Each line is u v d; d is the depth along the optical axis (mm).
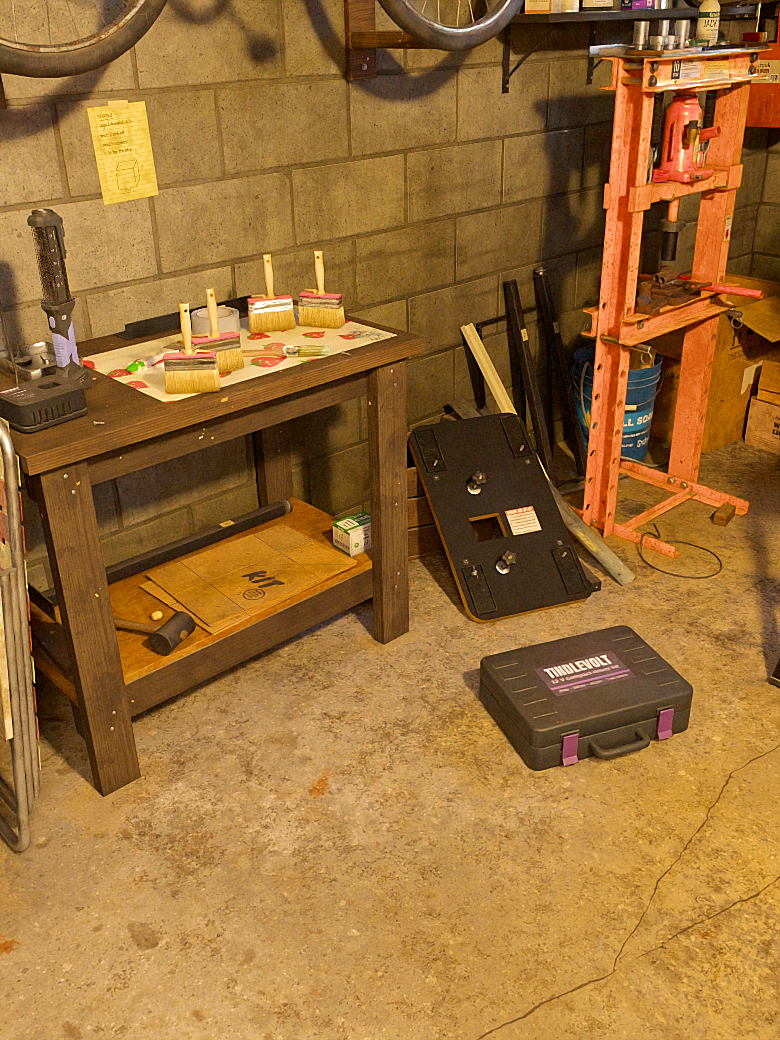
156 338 2286
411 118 2733
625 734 2173
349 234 2718
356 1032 1601
